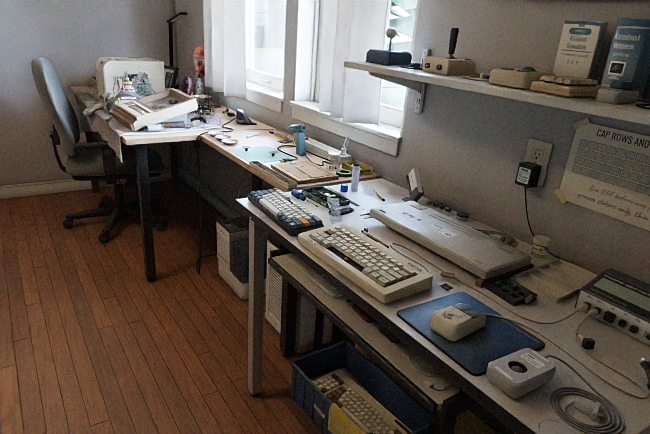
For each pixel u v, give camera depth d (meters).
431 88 1.577
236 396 1.745
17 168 3.310
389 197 1.602
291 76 2.296
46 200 3.339
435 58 1.311
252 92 2.642
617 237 1.161
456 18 1.451
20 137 3.256
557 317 0.984
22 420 1.585
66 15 3.156
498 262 1.103
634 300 0.950
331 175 1.738
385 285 1.000
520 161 1.347
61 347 1.928
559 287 1.096
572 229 1.253
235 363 1.909
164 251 2.753
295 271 1.320
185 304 2.270
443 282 1.086
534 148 1.300
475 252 1.145
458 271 1.143
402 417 1.635
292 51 2.253
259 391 1.745
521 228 1.379
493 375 0.768
